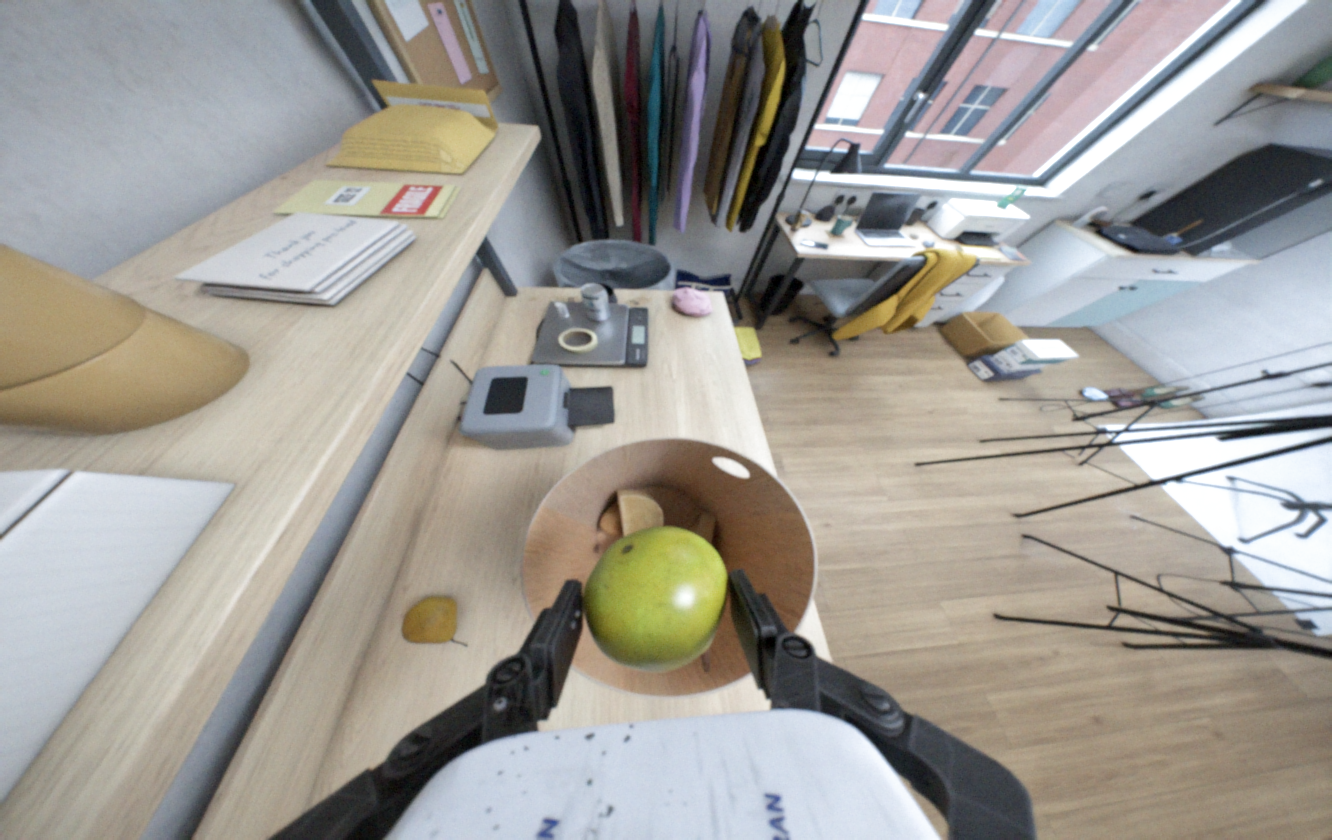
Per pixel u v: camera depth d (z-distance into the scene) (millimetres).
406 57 555
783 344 2123
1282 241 1738
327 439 171
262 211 304
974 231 1811
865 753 60
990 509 1517
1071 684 1130
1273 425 818
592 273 1390
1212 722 1098
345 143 373
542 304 901
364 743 378
